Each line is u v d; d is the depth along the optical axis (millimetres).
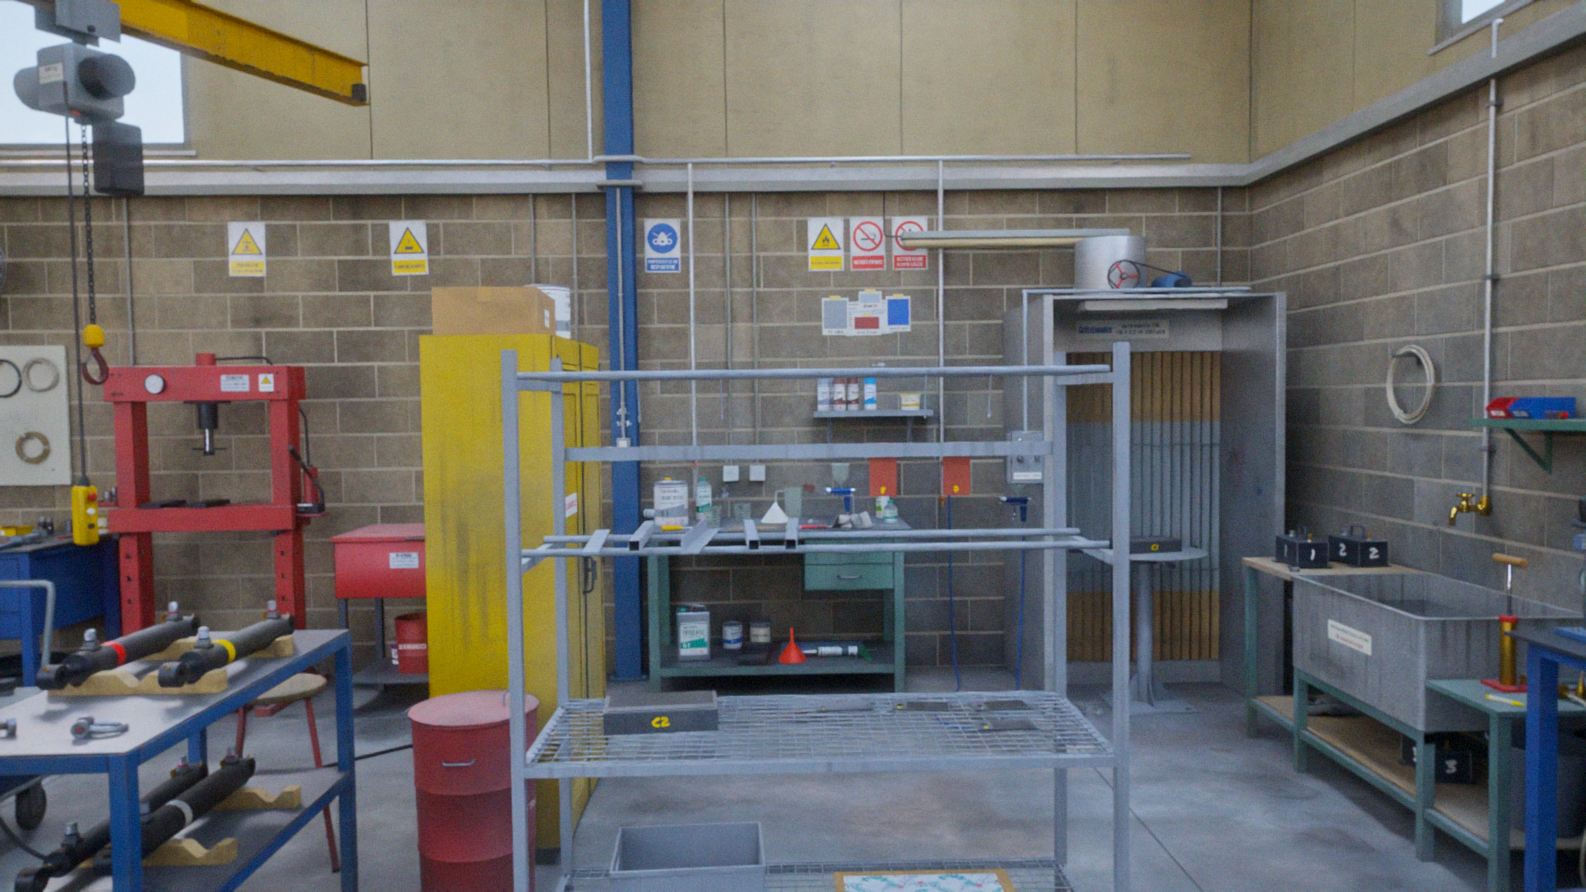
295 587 5925
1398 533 4859
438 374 3641
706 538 2931
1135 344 5872
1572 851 3690
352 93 5388
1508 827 3299
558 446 3180
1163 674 5960
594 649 4364
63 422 6180
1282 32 5954
